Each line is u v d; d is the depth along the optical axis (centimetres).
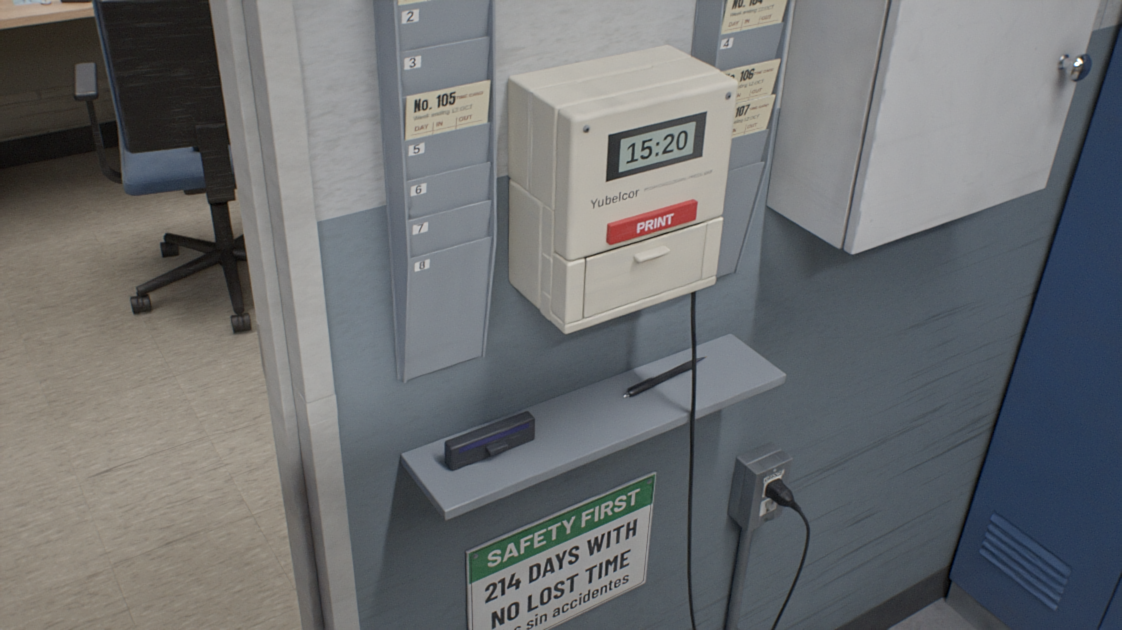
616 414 131.0
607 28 111.5
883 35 115.3
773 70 121.7
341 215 104.8
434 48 97.5
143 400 277.5
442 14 96.6
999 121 131.0
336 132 100.2
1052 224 180.4
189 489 250.3
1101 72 166.5
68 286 322.0
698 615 177.9
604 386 135.7
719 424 155.5
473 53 100.2
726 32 115.9
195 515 243.3
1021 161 137.9
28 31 365.0
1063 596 198.7
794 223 143.2
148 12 251.3
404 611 137.4
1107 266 173.0
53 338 299.4
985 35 121.6
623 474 148.8
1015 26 123.8
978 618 221.1
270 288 107.3
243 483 252.5
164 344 298.5
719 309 143.1
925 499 203.3
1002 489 204.0
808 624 201.4
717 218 116.5
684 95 105.3
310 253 103.5
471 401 126.2
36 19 302.9
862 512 192.1
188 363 291.4
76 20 371.5
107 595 223.1
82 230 350.6
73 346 296.5
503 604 147.0
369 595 132.4
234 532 239.2
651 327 137.4
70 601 221.5
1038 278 186.6
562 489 143.1
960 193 133.8
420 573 135.6
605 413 131.1
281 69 93.2
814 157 128.3
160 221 357.2
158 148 271.6
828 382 166.0
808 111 127.0
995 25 121.7
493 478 120.7
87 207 363.8
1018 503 201.7
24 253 337.3
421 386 120.9
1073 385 184.5
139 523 240.7
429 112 100.0
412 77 98.2
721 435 157.1
